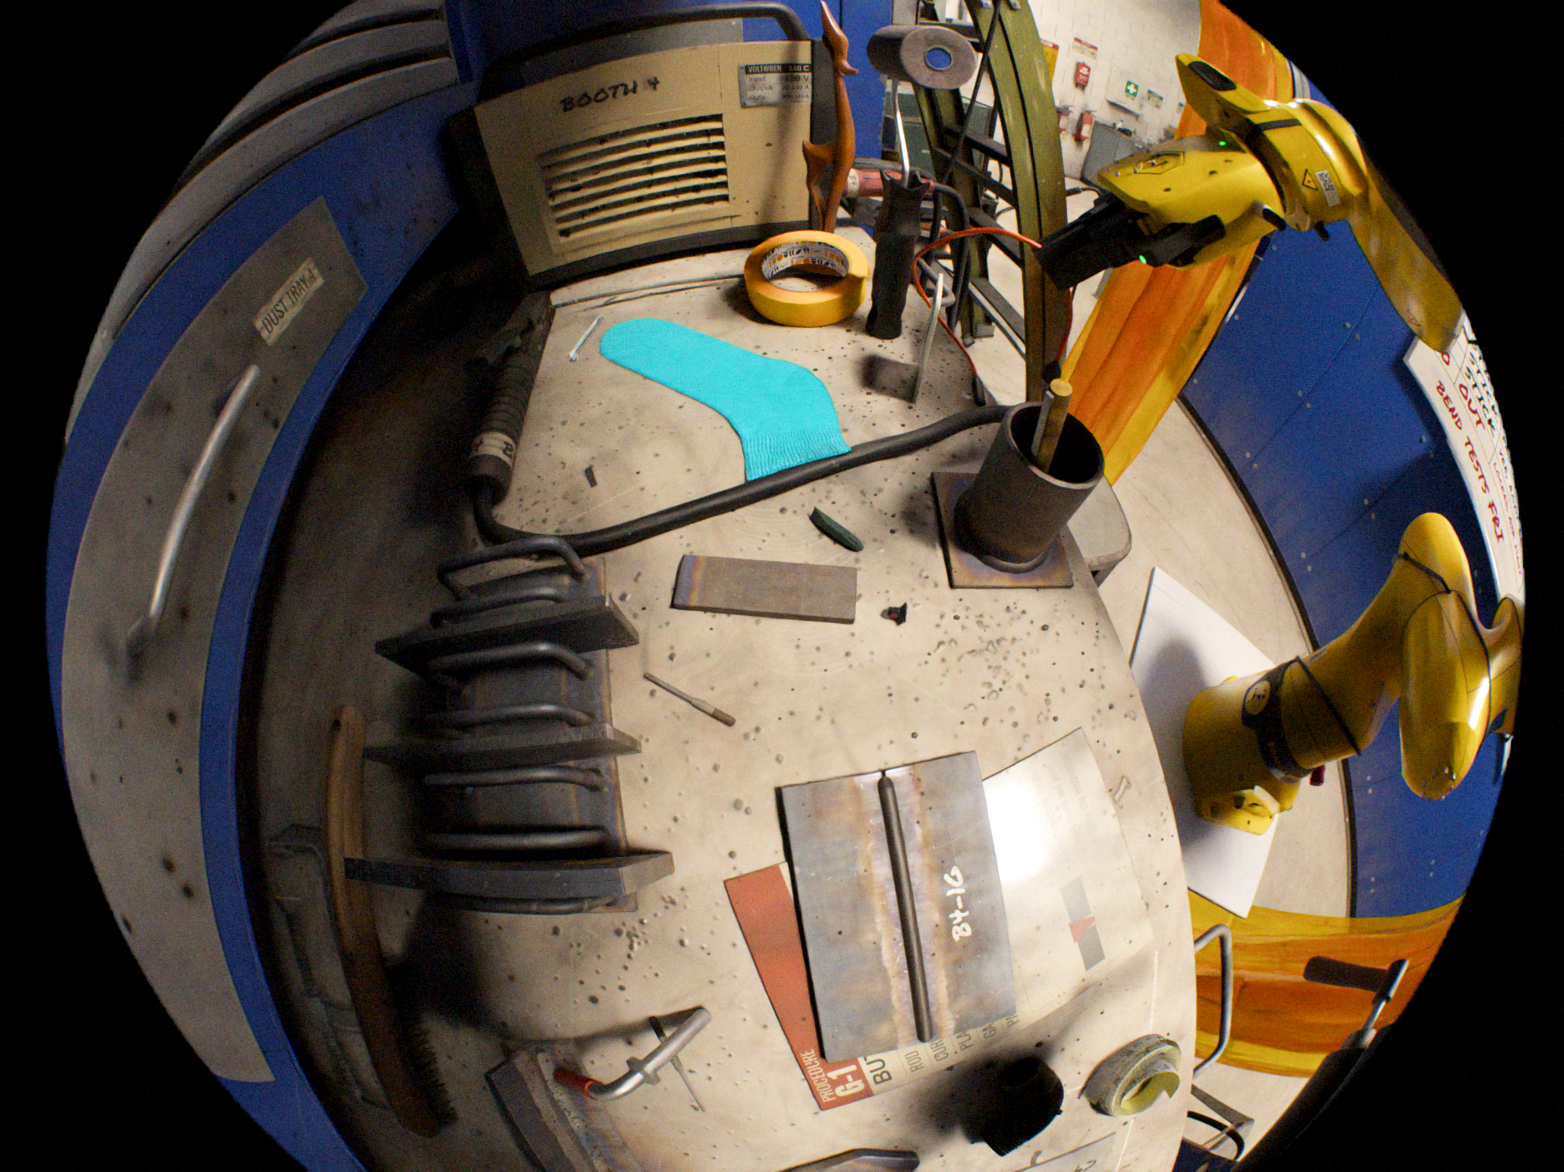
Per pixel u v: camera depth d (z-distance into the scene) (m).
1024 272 0.912
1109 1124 0.121
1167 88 1.723
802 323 0.373
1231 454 1.457
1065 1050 0.159
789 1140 0.146
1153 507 1.404
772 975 0.190
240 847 0.254
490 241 0.342
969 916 0.194
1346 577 0.938
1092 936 0.187
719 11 0.204
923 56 0.138
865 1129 0.148
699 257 0.443
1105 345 1.806
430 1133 0.093
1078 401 1.612
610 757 0.233
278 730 0.233
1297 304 0.802
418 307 0.467
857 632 0.265
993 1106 0.148
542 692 0.246
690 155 0.328
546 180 0.312
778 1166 0.136
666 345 0.368
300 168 0.079
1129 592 1.269
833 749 0.240
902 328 0.379
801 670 0.257
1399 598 0.148
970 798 0.219
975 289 1.333
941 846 0.210
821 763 0.237
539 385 0.359
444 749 0.184
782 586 0.268
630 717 0.247
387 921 0.188
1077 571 0.280
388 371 0.402
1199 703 0.408
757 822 0.225
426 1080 0.138
